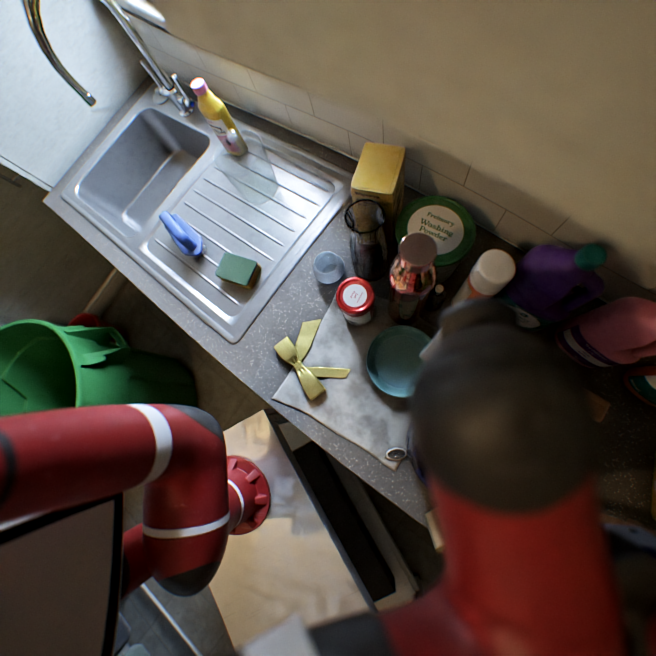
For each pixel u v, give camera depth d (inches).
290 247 29.27
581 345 20.66
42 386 50.45
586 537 4.89
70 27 31.07
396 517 55.31
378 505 56.27
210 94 25.84
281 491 29.92
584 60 3.38
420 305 21.04
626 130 3.67
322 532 28.53
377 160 20.60
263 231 30.11
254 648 5.71
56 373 52.11
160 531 15.90
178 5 6.88
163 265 31.40
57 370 52.03
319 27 5.10
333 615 26.84
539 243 23.46
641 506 20.54
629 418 21.70
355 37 4.86
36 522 11.83
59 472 9.25
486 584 5.35
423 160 24.10
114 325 70.48
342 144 29.02
